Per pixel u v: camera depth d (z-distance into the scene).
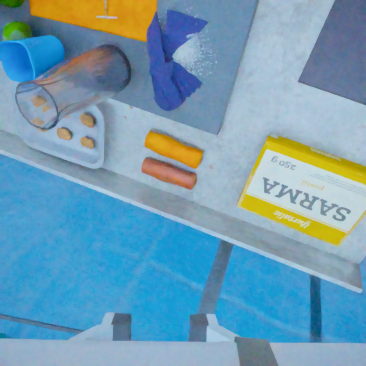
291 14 0.465
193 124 0.587
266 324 0.853
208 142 0.625
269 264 1.015
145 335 0.757
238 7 0.461
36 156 0.738
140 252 0.917
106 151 0.723
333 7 0.443
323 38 0.468
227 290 0.892
